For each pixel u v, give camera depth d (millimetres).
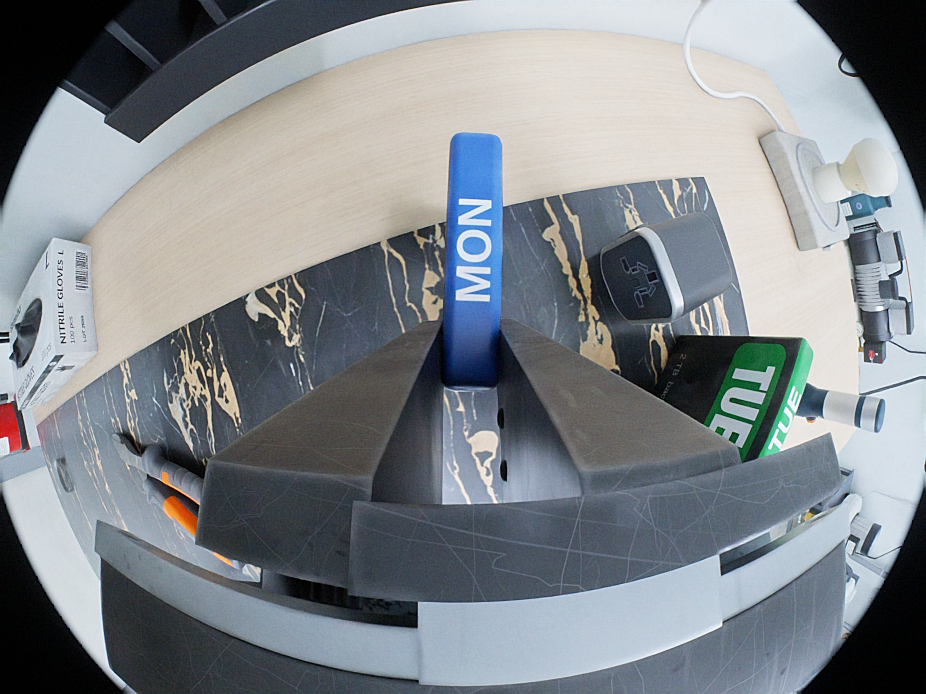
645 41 212
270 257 212
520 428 62
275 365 213
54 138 68
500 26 205
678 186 216
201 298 211
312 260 214
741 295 222
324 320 213
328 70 206
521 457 61
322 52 185
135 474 211
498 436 219
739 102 217
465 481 220
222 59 61
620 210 215
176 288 210
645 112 216
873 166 90
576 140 215
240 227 210
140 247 206
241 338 211
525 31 209
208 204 208
